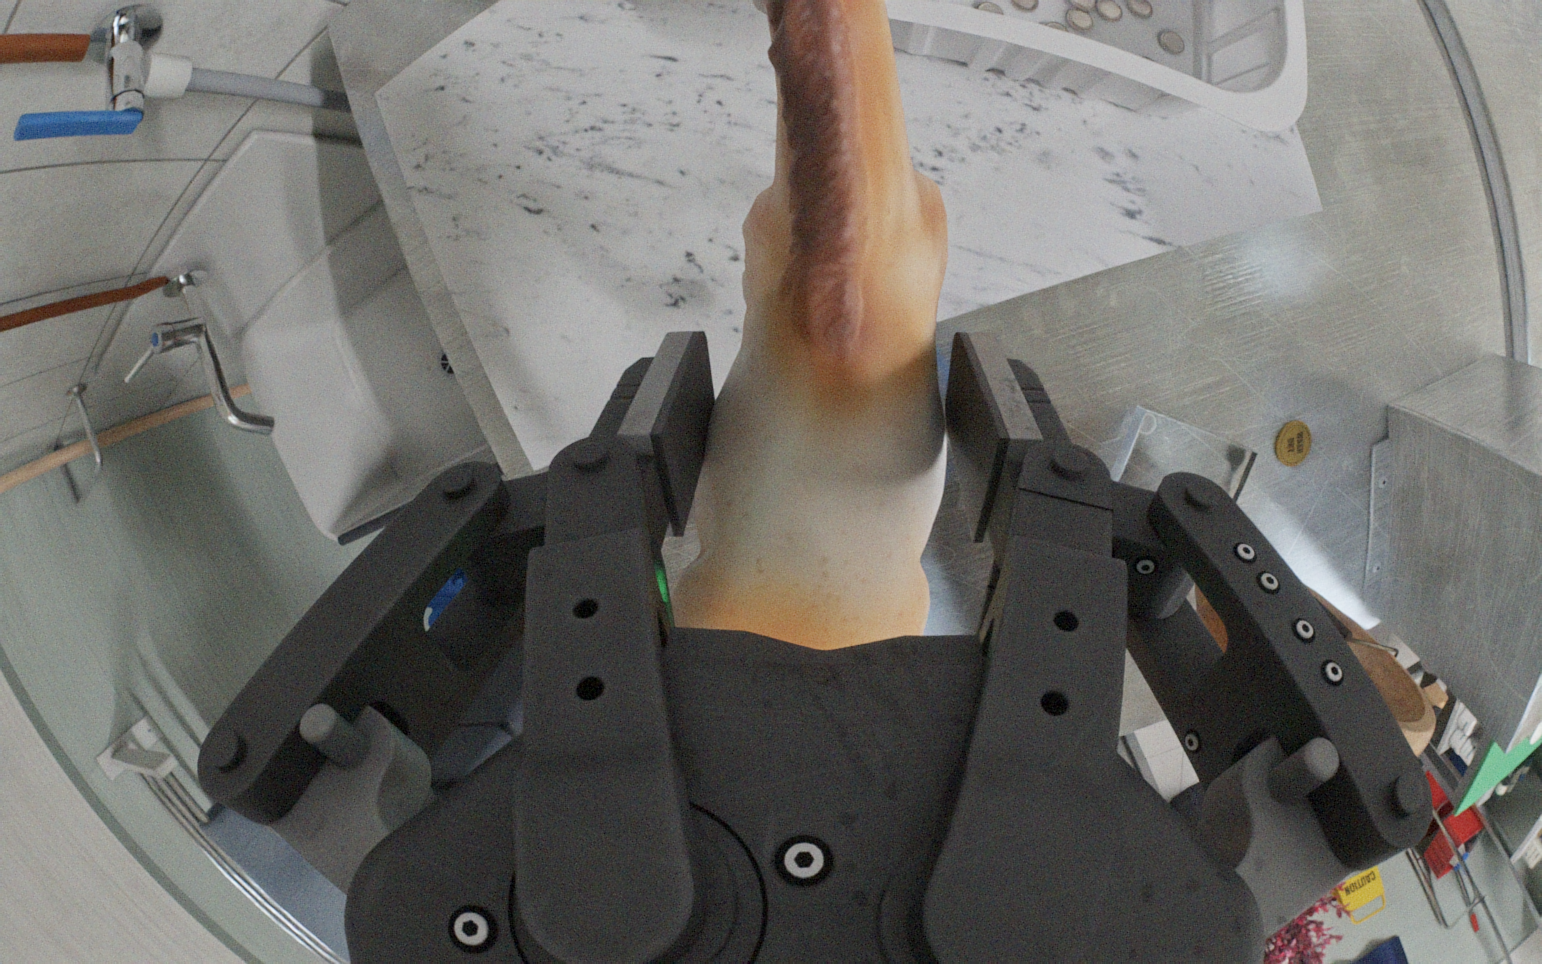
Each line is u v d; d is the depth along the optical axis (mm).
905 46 188
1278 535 238
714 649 58
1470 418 144
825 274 85
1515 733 96
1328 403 209
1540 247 118
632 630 52
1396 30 115
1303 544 236
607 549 60
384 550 69
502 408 285
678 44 208
